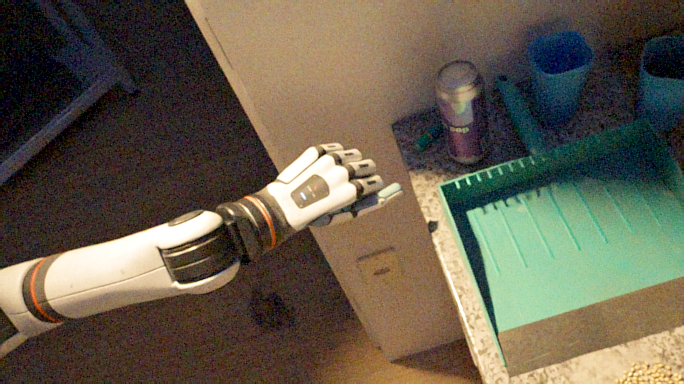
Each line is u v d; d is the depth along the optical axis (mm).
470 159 703
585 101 734
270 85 691
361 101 745
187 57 2414
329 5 621
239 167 2010
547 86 661
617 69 750
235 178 1986
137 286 572
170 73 2382
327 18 634
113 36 2624
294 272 1728
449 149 709
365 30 658
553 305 598
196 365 1636
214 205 1942
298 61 672
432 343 1479
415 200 950
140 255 566
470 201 690
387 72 715
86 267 590
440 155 740
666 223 618
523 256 635
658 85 615
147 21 2626
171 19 2591
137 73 2434
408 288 1200
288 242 1792
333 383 1517
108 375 1684
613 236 624
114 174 2134
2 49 2782
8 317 653
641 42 765
